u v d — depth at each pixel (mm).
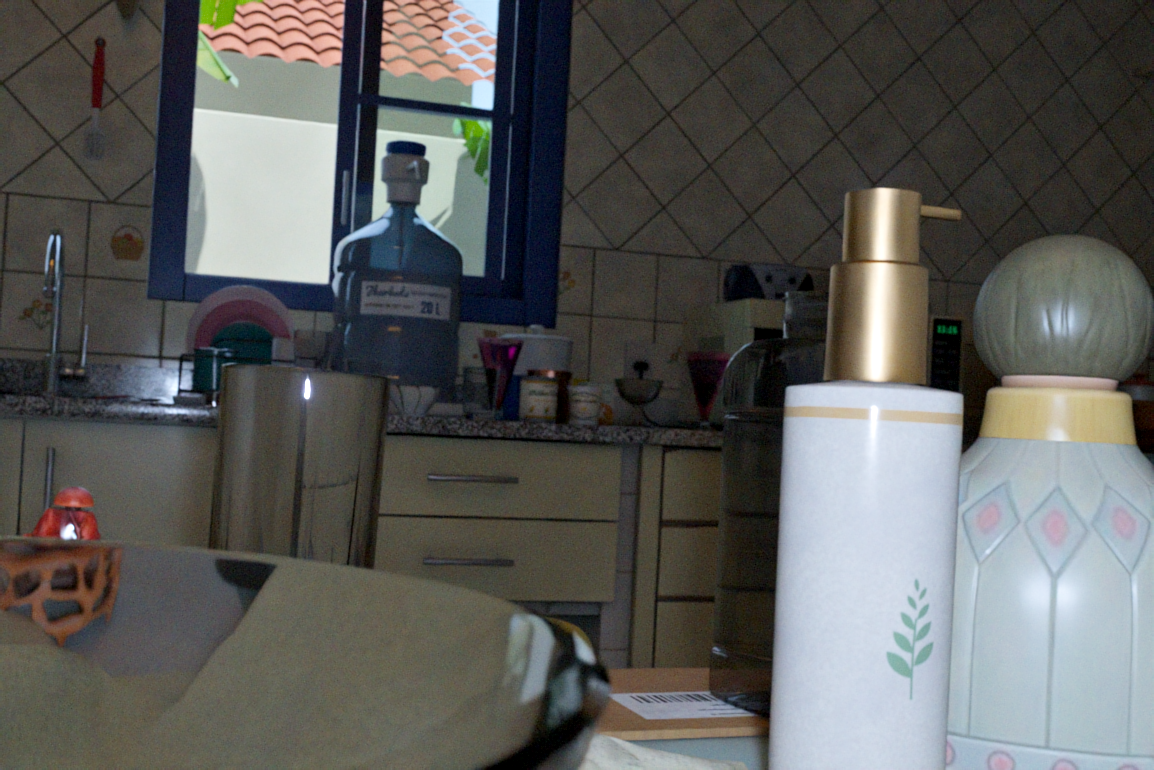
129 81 2798
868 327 402
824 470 394
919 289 405
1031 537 441
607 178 3123
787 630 403
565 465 2468
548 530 2457
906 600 387
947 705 401
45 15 2750
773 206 3254
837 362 408
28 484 2185
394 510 2370
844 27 3318
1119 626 427
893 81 3361
